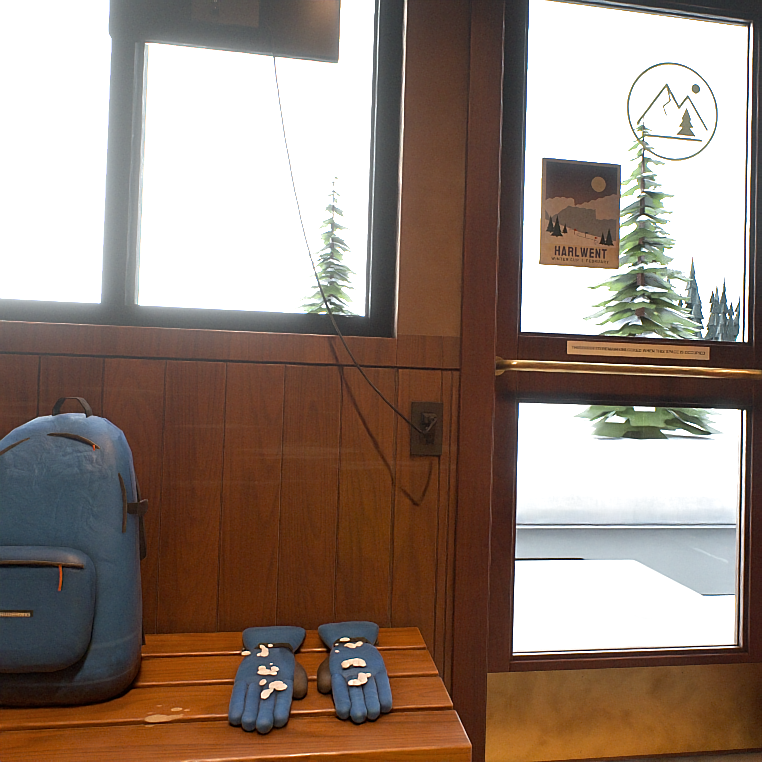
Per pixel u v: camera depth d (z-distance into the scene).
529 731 1.350
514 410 1.360
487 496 1.150
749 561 1.442
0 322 1.043
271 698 0.798
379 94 1.220
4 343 1.044
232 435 1.098
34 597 0.777
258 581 1.100
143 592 1.070
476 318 1.153
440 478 1.153
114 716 0.784
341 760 0.721
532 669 1.355
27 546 0.805
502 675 1.343
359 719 0.778
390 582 1.144
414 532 1.144
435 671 0.941
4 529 0.818
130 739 0.735
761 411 1.451
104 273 1.136
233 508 1.096
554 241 1.402
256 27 1.132
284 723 0.766
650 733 1.393
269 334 1.111
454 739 0.756
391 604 1.137
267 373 1.109
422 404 1.146
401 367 1.155
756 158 1.464
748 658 1.436
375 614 1.130
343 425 1.128
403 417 1.051
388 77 1.224
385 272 1.215
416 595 1.142
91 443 0.865
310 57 1.169
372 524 1.132
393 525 1.146
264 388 1.108
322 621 1.116
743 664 1.431
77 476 0.843
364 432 1.133
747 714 1.430
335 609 1.121
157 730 0.756
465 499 1.143
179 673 0.908
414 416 1.143
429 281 1.157
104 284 1.136
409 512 1.143
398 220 1.179
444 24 1.170
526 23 1.389
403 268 1.150
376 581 1.132
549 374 1.373
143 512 0.881
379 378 1.139
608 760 1.378
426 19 1.165
